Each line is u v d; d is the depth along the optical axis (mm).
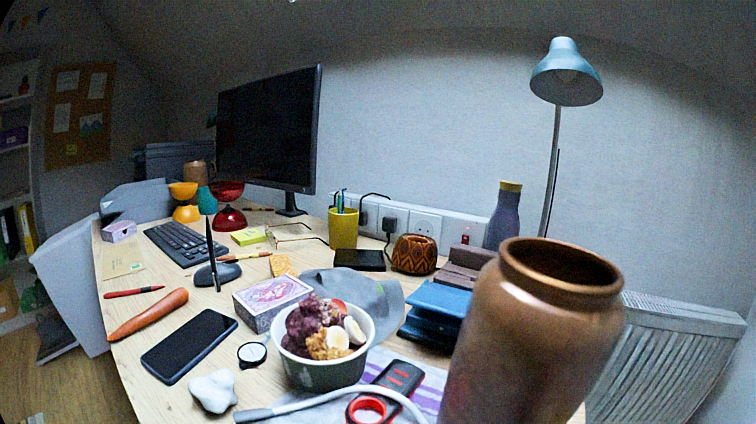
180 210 729
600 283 158
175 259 472
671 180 389
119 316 269
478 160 644
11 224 446
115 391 594
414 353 325
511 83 557
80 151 1022
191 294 383
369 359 305
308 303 256
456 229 624
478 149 638
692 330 300
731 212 273
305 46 816
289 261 533
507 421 123
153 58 1117
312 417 212
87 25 682
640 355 389
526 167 587
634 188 452
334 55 783
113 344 214
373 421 216
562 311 111
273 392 237
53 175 835
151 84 1420
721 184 289
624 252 489
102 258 412
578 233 549
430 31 619
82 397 440
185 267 455
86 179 1122
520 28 504
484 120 613
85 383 516
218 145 842
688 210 369
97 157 1173
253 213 911
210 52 968
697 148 324
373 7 611
